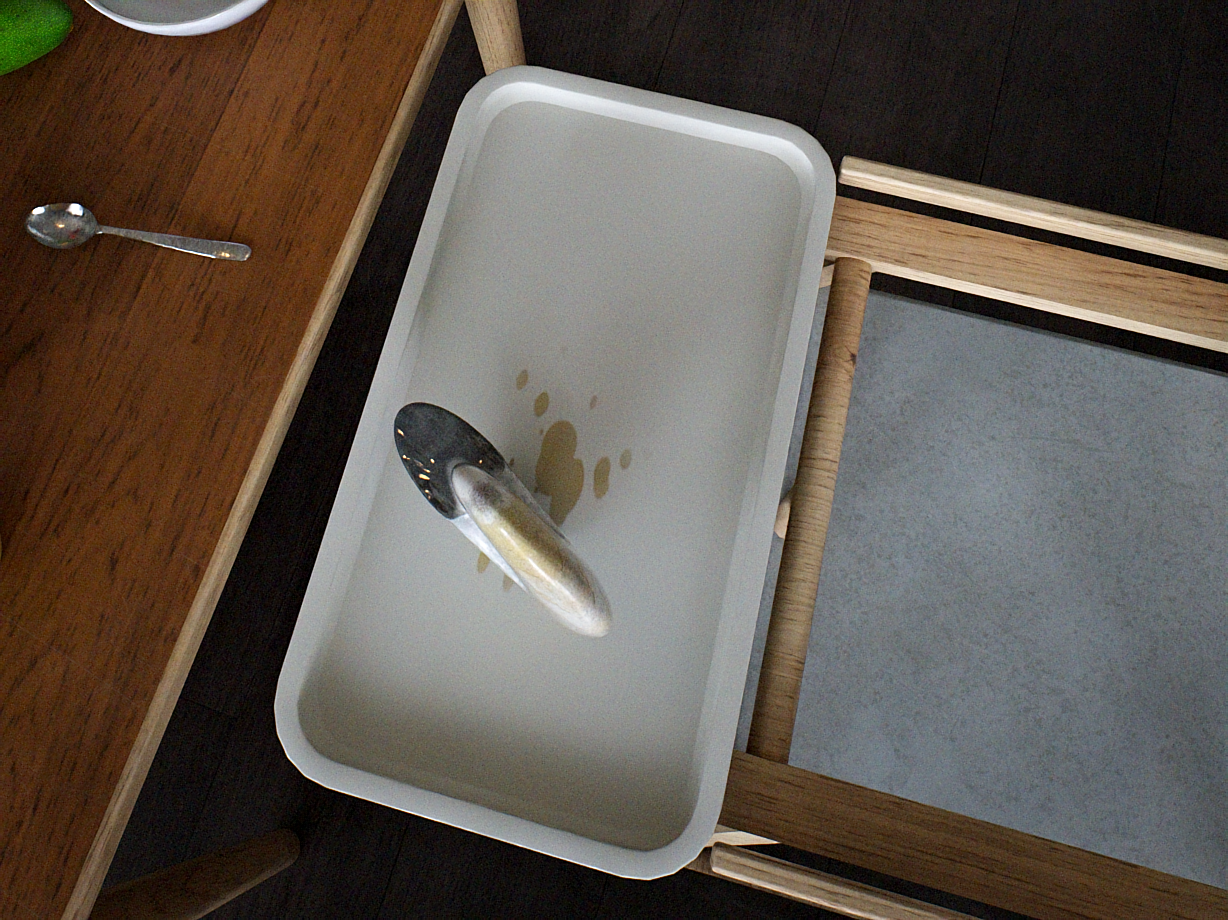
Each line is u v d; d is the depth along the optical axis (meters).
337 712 0.717
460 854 1.316
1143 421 0.938
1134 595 0.891
